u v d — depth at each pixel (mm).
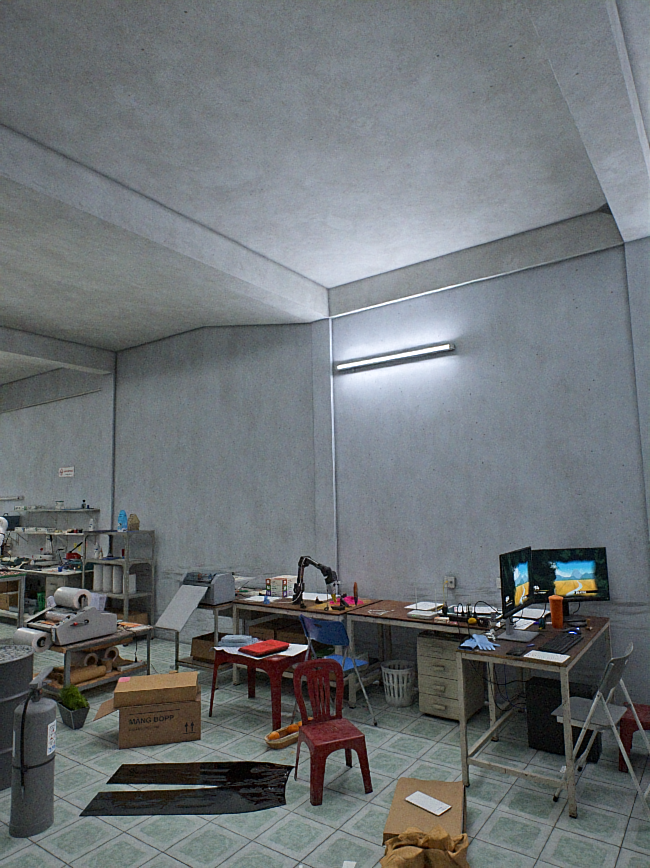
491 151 3486
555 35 2250
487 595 4560
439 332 4984
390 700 4441
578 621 3870
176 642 5279
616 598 4020
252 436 6207
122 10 2427
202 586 5094
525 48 2688
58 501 8135
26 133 3211
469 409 4768
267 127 3210
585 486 4194
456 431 4821
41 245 4216
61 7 2405
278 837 2750
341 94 2963
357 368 5463
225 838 2753
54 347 7109
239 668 5557
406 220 4327
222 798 3115
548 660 2994
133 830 2839
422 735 3887
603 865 2484
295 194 3920
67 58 2680
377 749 3688
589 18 2173
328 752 3104
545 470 4370
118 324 6649
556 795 3004
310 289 5431
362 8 2447
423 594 4885
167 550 6892
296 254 4877
